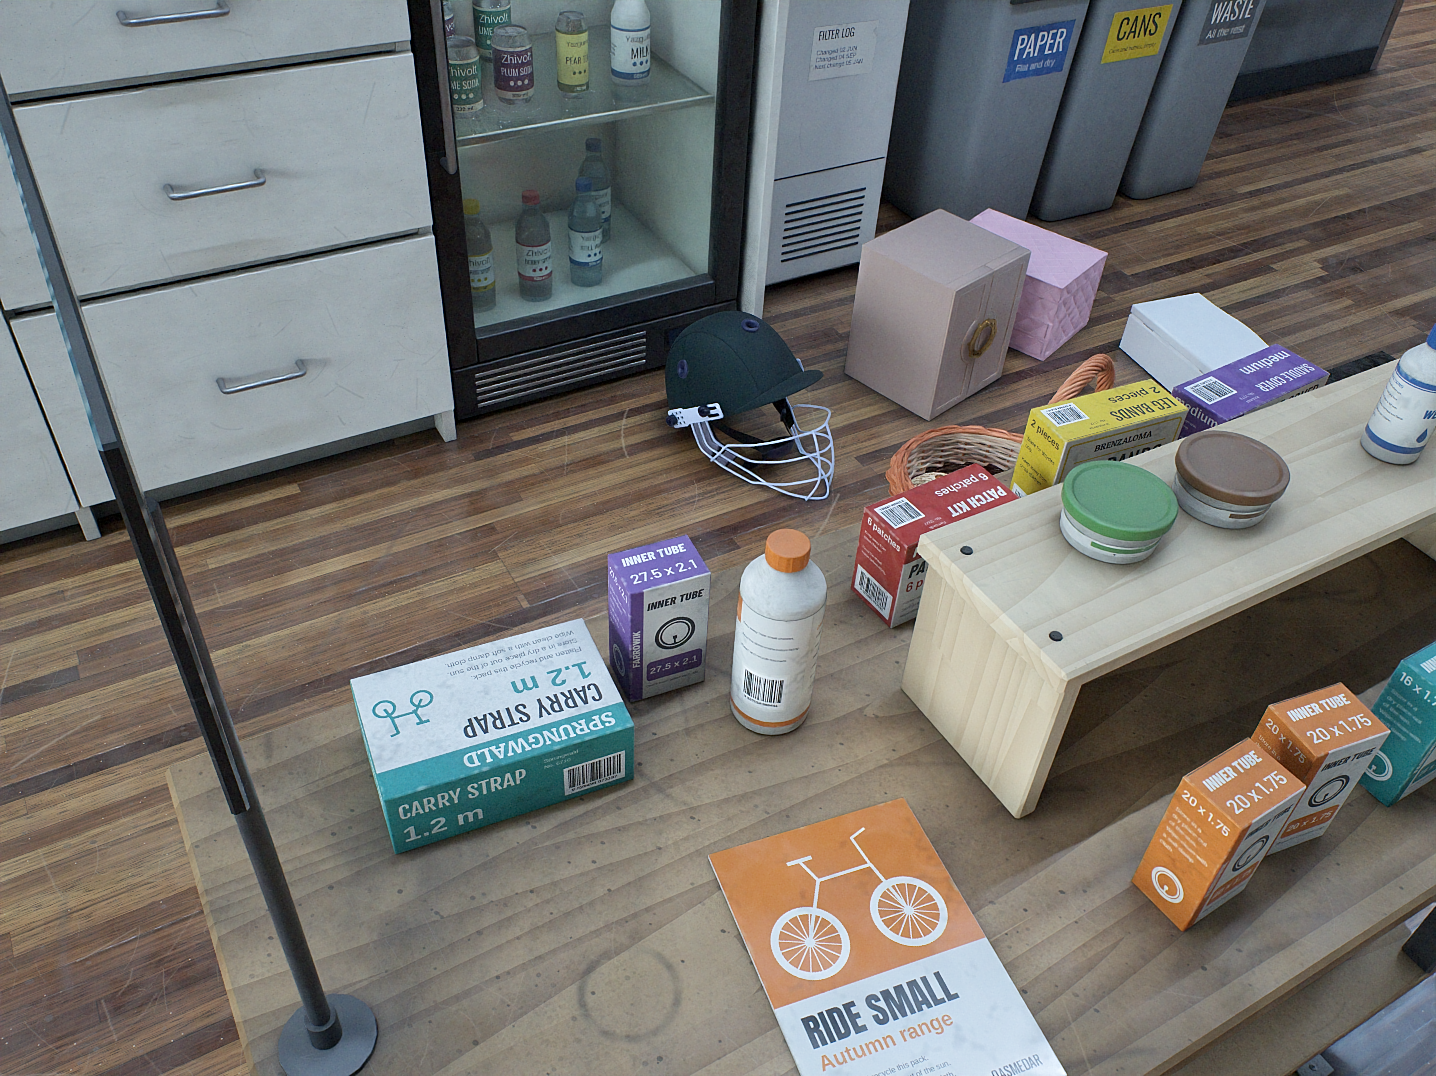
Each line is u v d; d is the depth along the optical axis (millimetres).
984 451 1788
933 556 819
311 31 1602
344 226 1789
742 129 2103
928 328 2164
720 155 2125
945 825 840
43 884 1457
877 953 760
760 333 2015
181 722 1651
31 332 1655
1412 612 1027
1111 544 801
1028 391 2361
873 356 2297
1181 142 2960
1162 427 1028
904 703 922
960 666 849
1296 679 961
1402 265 2836
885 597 972
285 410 1926
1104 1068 716
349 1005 716
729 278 2293
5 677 1695
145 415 1812
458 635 1798
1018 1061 712
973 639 824
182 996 1361
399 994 729
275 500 2007
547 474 2094
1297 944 784
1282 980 764
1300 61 3616
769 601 805
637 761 868
